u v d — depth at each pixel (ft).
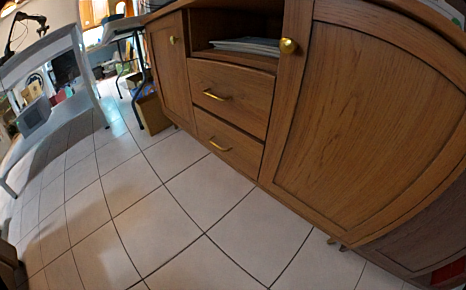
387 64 0.407
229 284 1.196
